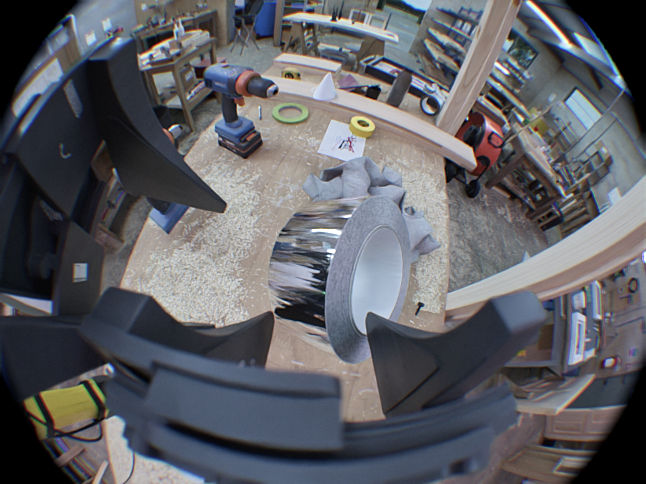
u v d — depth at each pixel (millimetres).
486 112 1710
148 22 1334
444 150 662
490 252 1695
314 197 520
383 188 498
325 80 567
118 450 164
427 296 479
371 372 401
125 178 85
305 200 517
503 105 3537
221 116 588
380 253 188
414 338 71
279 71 744
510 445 920
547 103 2366
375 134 654
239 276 431
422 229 458
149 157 73
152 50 1050
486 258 1658
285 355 391
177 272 404
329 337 110
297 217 144
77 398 90
